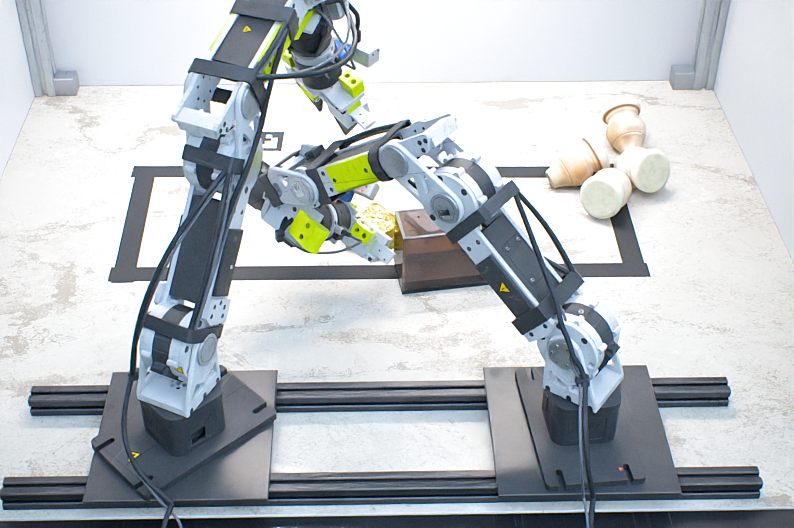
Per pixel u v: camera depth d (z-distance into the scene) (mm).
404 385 1626
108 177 2075
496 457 1515
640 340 1744
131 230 1954
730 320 1779
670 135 2183
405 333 1756
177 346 1424
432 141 1422
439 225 1478
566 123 2215
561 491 1471
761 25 2026
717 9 2216
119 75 2311
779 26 1938
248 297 1820
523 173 2085
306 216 1635
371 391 1617
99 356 1717
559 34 2276
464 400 1619
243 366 1700
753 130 2074
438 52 2294
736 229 1957
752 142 2080
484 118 2229
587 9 2245
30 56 2238
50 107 2260
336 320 1779
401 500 1496
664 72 2330
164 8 2227
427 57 2300
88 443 1584
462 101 2278
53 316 1786
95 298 1819
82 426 1608
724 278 1857
